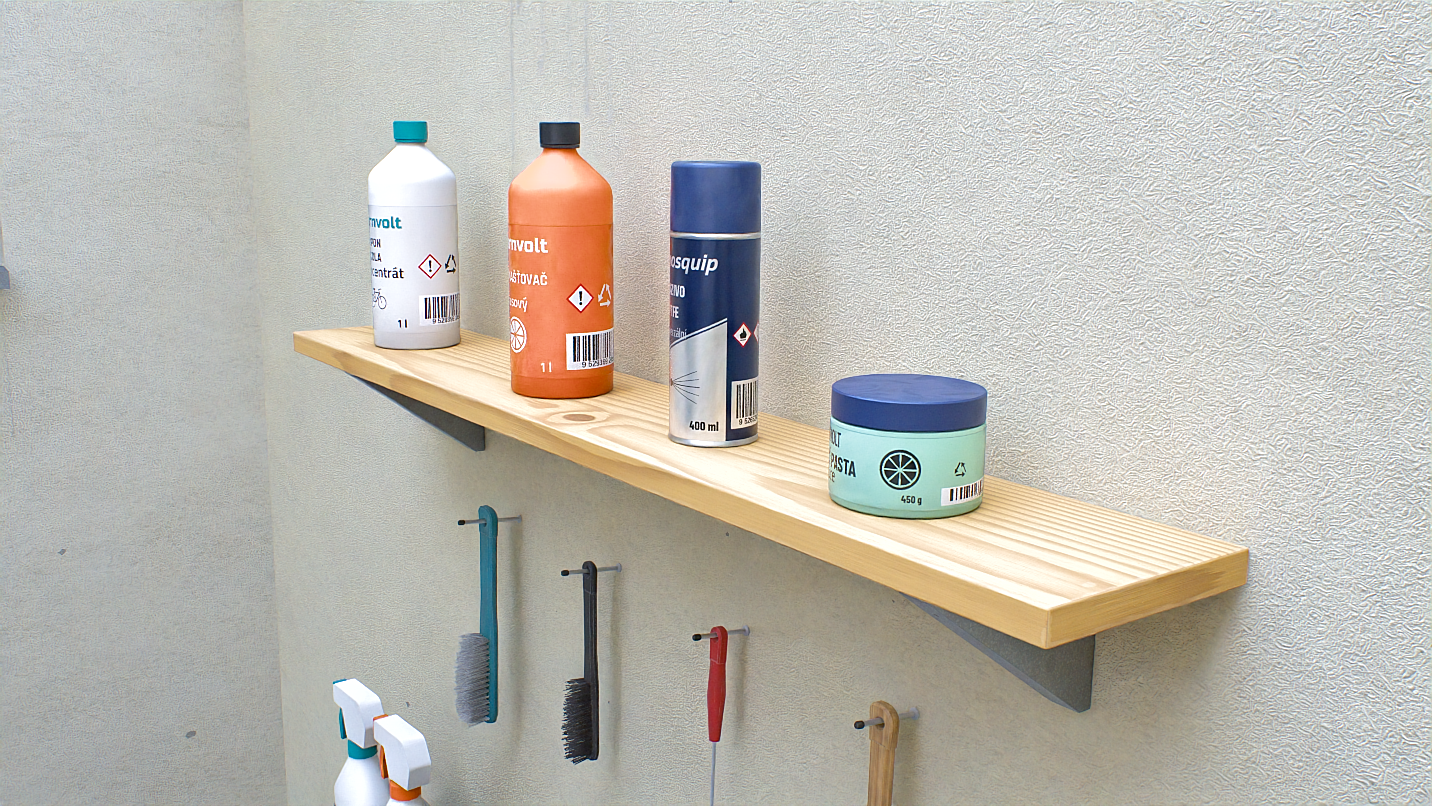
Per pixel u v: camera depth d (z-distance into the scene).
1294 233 0.704
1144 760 0.819
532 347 1.120
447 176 1.355
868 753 1.028
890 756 0.956
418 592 1.705
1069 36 0.806
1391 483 0.677
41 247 1.899
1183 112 0.749
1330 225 0.688
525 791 1.518
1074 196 0.816
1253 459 0.738
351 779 1.541
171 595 2.087
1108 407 0.812
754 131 1.058
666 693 1.253
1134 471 0.802
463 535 1.578
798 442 0.981
